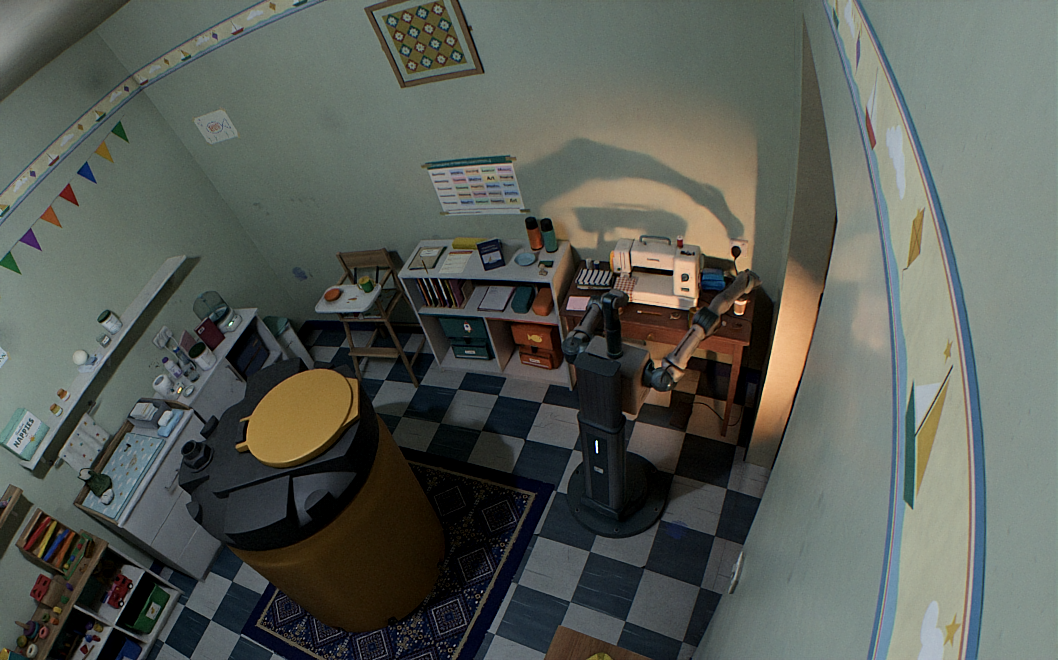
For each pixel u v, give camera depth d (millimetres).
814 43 552
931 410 186
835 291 494
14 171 2301
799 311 1524
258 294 3953
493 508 3052
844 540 332
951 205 144
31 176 2384
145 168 2866
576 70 1577
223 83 2386
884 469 260
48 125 2305
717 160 1593
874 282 309
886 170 249
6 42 776
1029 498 94
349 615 2917
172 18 2009
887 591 219
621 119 1684
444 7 1548
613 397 1899
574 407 3046
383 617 2980
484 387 3412
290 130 2583
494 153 2194
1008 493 108
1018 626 93
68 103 2317
